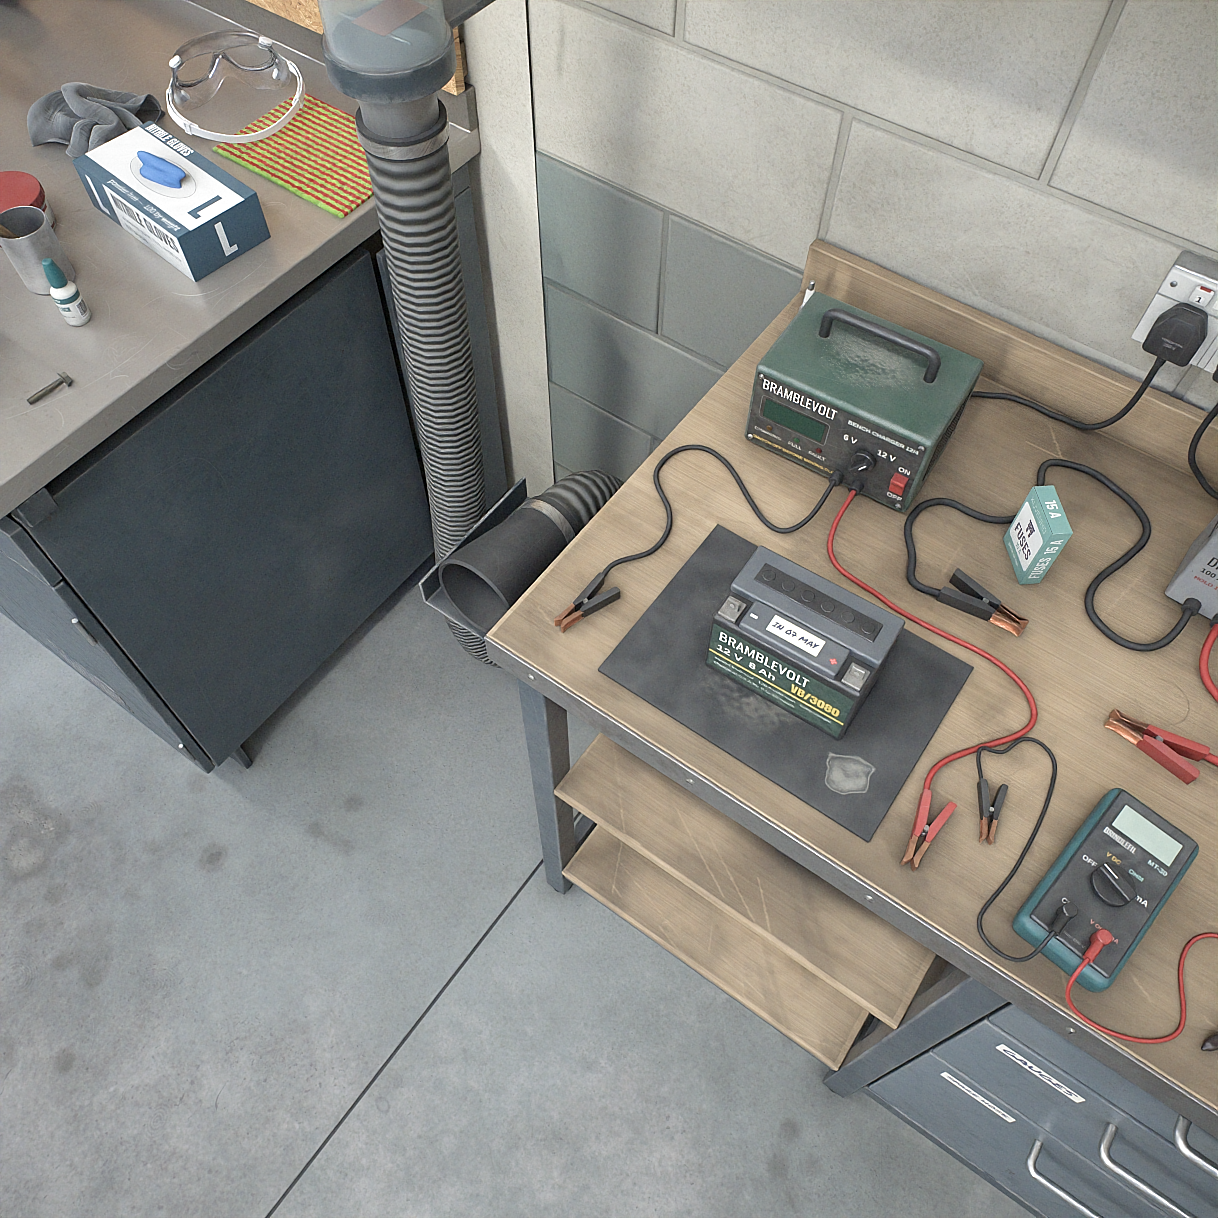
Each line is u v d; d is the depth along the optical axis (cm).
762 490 111.5
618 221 143.1
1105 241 104.0
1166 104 91.9
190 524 141.7
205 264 127.3
